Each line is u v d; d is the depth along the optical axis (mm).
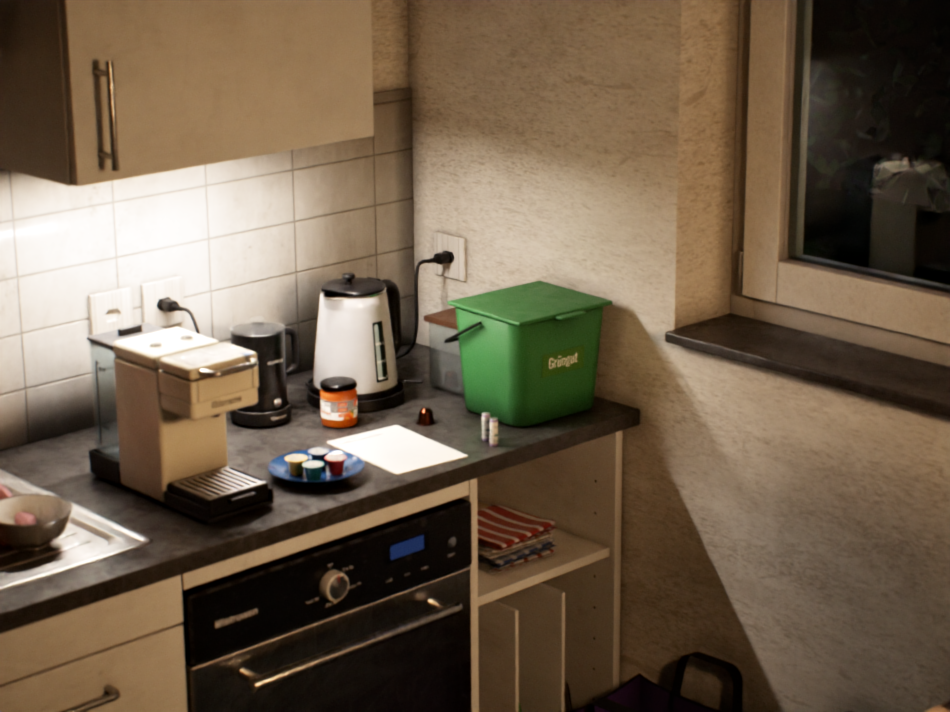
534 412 3706
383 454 3569
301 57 3446
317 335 3823
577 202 3817
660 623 3880
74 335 3660
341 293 3786
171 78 3277
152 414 3305
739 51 3663
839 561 3534
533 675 3959
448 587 3601
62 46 3153
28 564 3120
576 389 3761
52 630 3051
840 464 3490
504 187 3951
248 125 3400
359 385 3790
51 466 3527
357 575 3439
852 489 3482
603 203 3769
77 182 3197
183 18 3270
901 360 3503
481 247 4032
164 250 3756
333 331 3778
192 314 3711
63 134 3195
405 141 4103
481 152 3978
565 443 3684
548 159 3849
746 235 3710
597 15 3687
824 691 3617
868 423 3429
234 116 3376
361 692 3507
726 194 3728
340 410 3697
